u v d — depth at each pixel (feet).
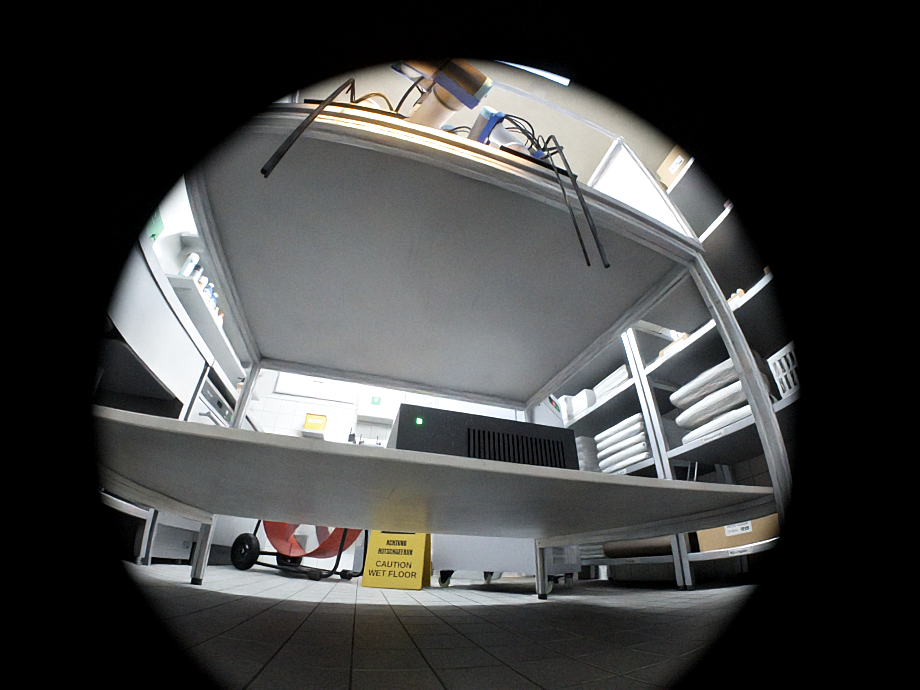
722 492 1.337
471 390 4.386
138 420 0.770
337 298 2.887
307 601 2.674
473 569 4.758
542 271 2.546
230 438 0.834
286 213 2.099
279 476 1.203
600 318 3.009
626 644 1.428
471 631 1.878
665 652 1.192
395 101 5.283
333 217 2.147
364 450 0.932
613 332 3.039
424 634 1.765
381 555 4.698
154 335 2.916
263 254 2.417
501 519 2.155
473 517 2.096
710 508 1.781
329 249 2.398
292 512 2.262
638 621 1.975
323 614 2.151
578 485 1.179
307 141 1.656
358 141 1.596
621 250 2.298
